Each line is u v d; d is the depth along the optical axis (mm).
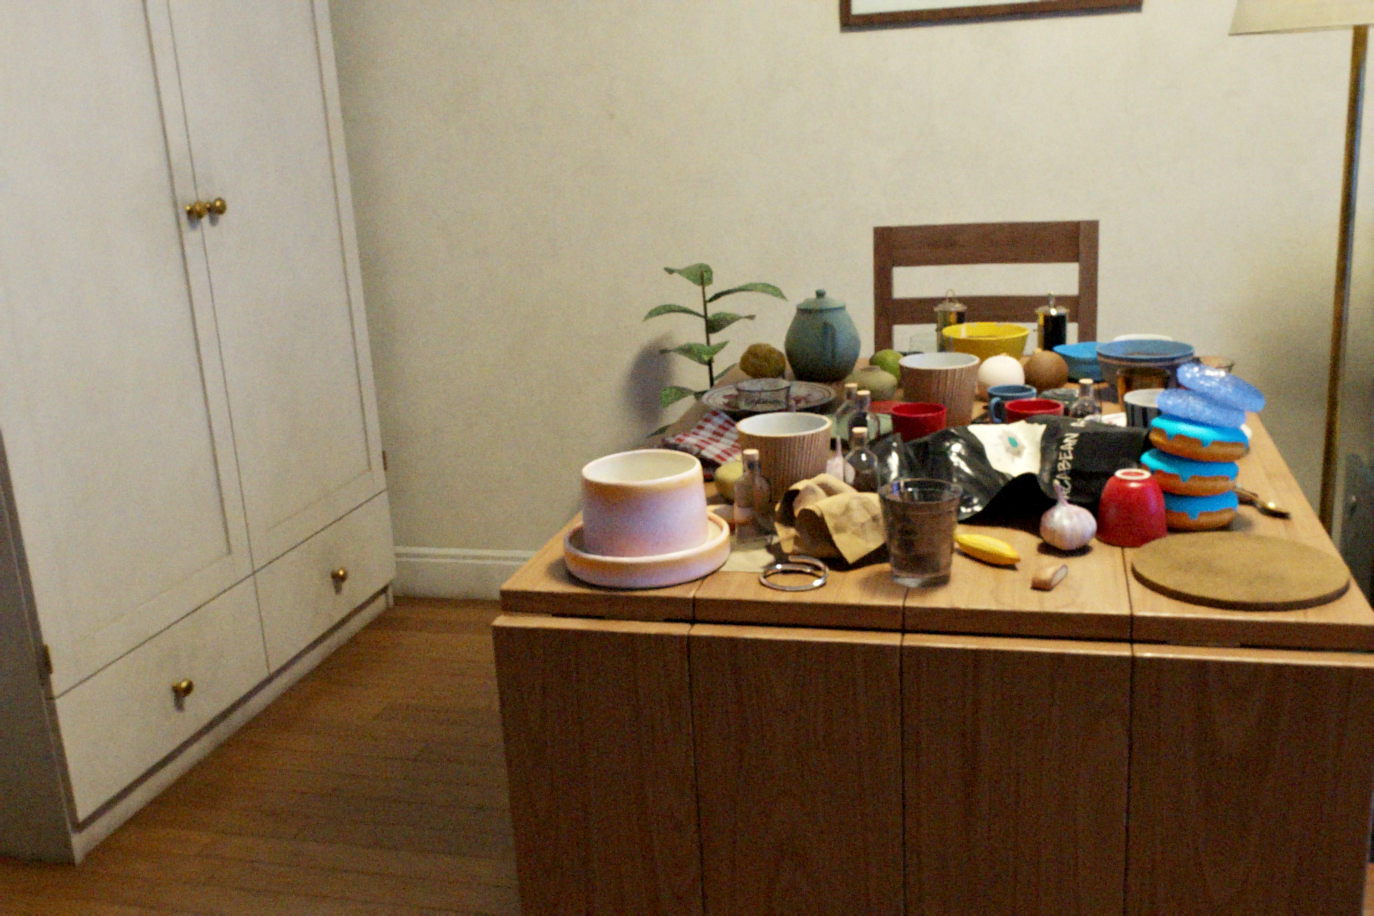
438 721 2770
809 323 2159
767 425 1511
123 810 2440
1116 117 2765
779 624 1335
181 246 2543
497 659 1337
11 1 2122
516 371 3253
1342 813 1166
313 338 3009
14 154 2132
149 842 2372
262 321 2812
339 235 3113
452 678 2973
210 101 2628
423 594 3471
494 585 3412
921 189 2901
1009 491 1437
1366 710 1137
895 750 1256
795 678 1262
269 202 2831
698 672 1285
